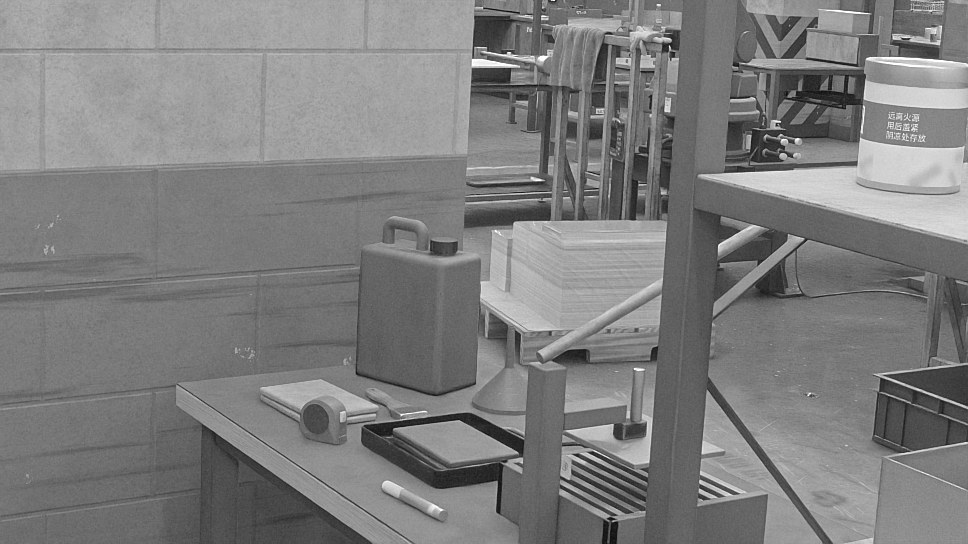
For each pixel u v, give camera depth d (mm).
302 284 3136
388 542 2275
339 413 2602
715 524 2209
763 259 7850
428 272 2858
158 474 3059
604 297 6524
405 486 2432
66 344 2918
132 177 2920
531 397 2182
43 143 2826
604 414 2217
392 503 2359
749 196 1631
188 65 2933
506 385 2828
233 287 3063
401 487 2379
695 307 1734
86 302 2922
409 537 2234
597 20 13318
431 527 2274
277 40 3012
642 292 2231
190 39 2926
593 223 6687
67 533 2988
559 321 6490
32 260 2856
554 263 6530
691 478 1778
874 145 1655
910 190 1641
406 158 3198
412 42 3155
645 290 2233
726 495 2232
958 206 1580
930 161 1634
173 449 3065
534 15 13351
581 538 2169
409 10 3139
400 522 2287
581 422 2199
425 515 2319
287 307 3129
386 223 2965
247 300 3083
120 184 2911
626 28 9588
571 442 2659
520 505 2222
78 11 2812
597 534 2138
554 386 2164
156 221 2960
